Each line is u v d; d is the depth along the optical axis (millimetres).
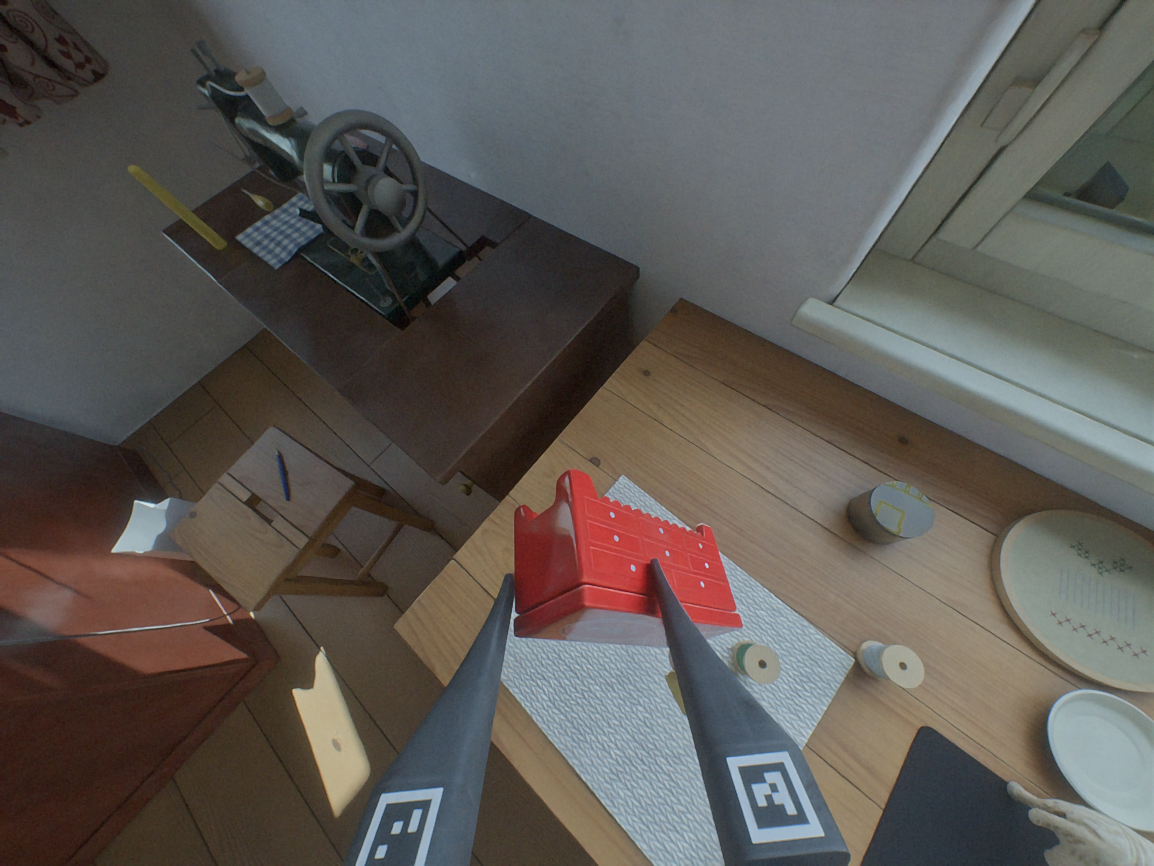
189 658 948
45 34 921
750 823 91
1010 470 449
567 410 711
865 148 323
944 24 249
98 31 1038
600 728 390
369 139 851
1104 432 358
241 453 1469
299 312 655
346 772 1022
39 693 690
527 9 416
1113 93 282
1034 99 300
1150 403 364
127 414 1523
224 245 748
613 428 526
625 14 361
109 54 1069
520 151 590
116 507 1197
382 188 452
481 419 531
